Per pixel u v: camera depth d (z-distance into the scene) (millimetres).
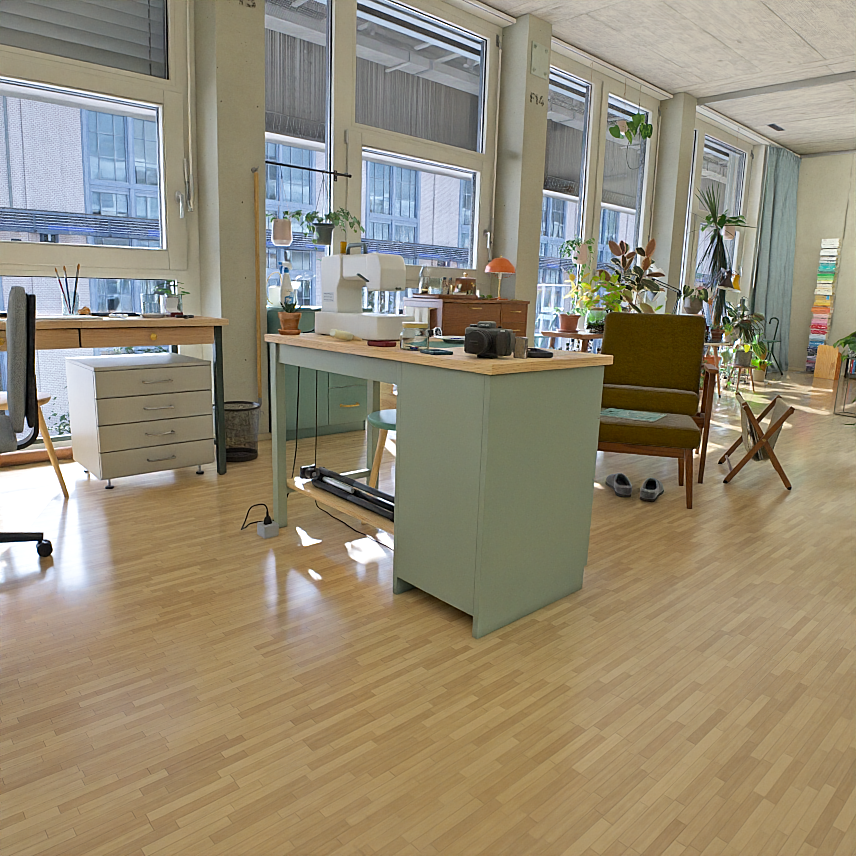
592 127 6000
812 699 1483
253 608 1853
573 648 1692
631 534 2535
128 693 1435
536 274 5399
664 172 6768
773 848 1061
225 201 3516
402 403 1840
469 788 1192
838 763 1267
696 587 2074
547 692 1498
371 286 2174
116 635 1676
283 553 2250
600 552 2346
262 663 1579
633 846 1066
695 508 2877
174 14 3403
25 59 2990
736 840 1078
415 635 1736
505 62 5044
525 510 1770
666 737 1346
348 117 4243
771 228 8596
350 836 1074
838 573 2203
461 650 1669
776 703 1467
